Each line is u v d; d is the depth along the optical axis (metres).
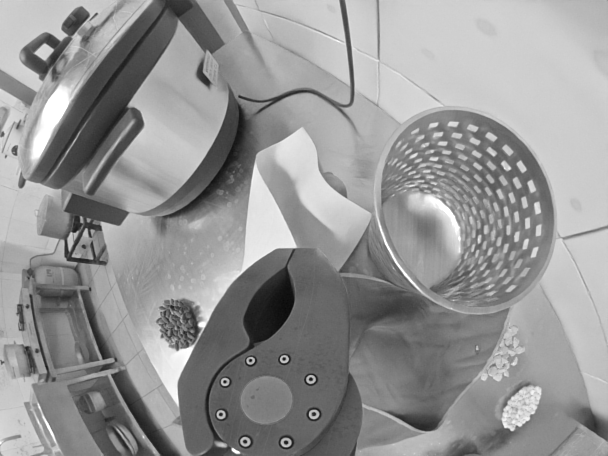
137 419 1.192
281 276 0.126
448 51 0.142
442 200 0.264
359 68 0.279
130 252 0.382
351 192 0.300
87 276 1.598
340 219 0.249
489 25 0.088
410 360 0.240
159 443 1.107
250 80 0.388
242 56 0.415
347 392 0.072
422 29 0.144
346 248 0.266
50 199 0.942
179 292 0.335
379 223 0.117
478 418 0.192
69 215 1.085
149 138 0.208
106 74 0.124
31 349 0.682
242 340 0.083
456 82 0.164
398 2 0.135
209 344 0.081
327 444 0.055
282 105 0.355
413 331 0.246
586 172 0.086
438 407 0.213
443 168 0.201
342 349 0.076
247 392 0.064
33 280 0.955
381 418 0.225
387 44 0.197
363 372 0.247
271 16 0.317
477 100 0.158
